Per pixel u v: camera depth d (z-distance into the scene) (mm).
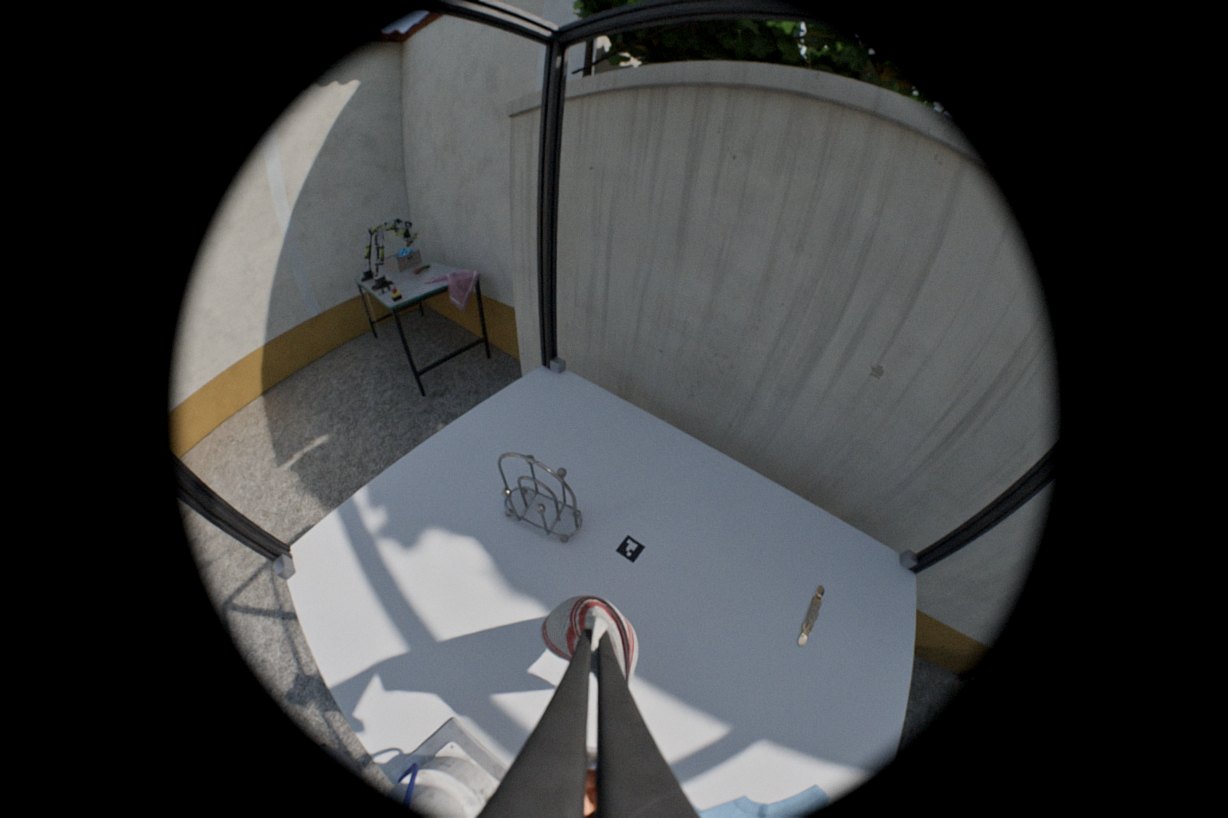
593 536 513
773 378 717
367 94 1046
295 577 289
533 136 683
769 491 619
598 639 85
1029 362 190
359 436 1578
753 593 435
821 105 266
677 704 287
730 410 866
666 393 997
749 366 748
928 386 420
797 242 492
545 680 306
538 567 453
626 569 469
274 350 1686
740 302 667
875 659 285
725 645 362
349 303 2343
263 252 1156
